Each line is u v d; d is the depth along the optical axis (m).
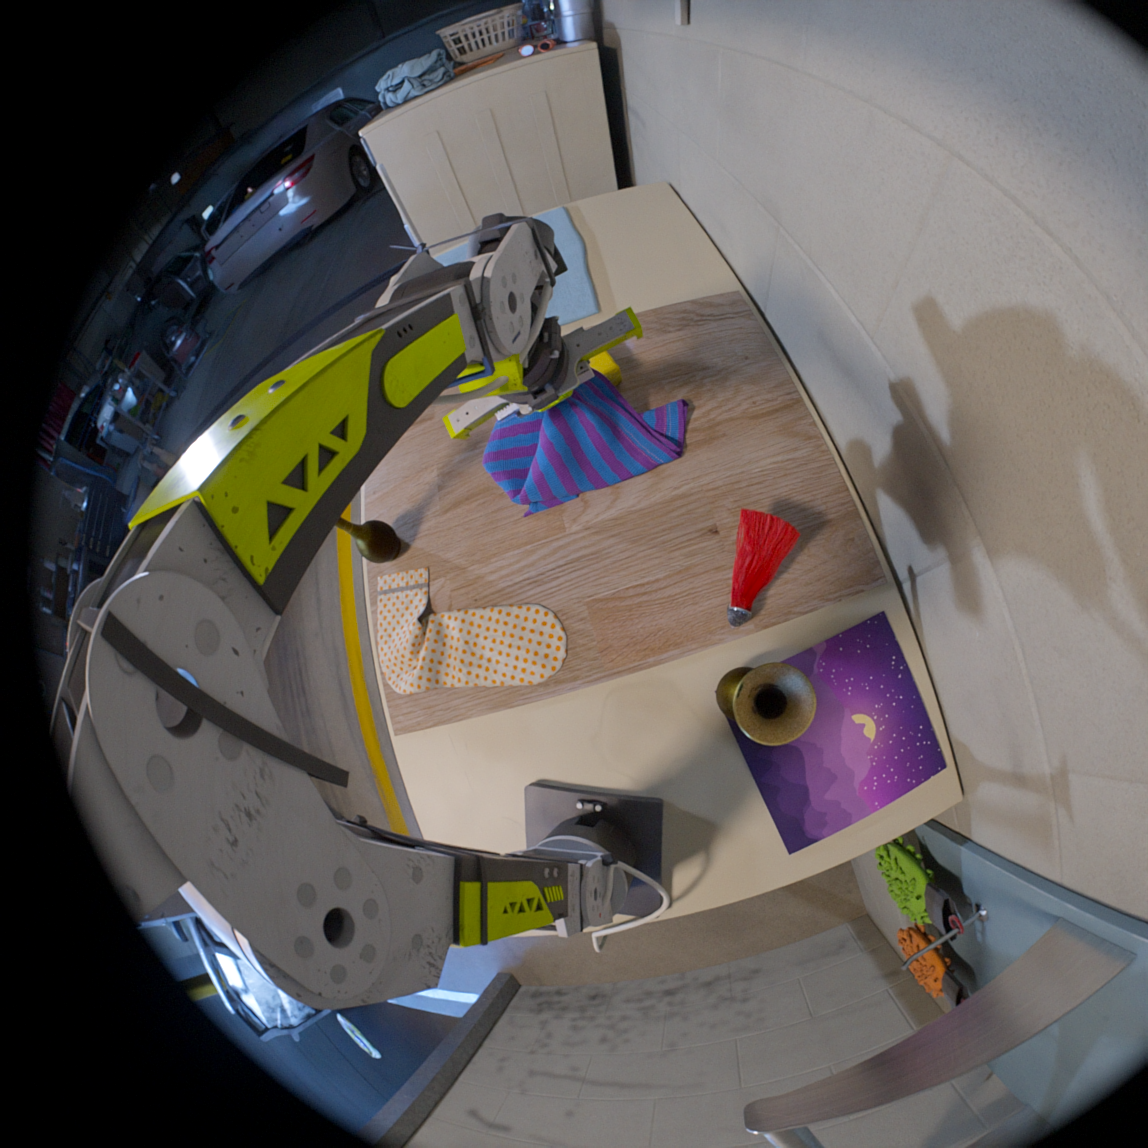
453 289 0.127
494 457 0.457
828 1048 0.476
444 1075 0.321
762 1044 0.551
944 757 0.396
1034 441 0.210
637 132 0.700
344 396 0.076
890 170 0.205
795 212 0.351
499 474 0.453
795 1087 0.367
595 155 0.786
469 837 0.370
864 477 0.458
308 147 1.250
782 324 0.508
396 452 0.492
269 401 0.060
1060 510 0.204
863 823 0.380
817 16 0.125
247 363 1.759
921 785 0.388
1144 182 0.051
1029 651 0.262
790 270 0.423
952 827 0.426
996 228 0.158
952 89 0.107
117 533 0.880
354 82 2.163
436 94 0.411
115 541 0.854
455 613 0.433
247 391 1.666
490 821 0.378
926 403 0.307
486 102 0.503
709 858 0.373
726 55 0.254
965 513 0.306
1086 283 0.122
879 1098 0.089
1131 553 0.154
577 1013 0.767
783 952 0.966
